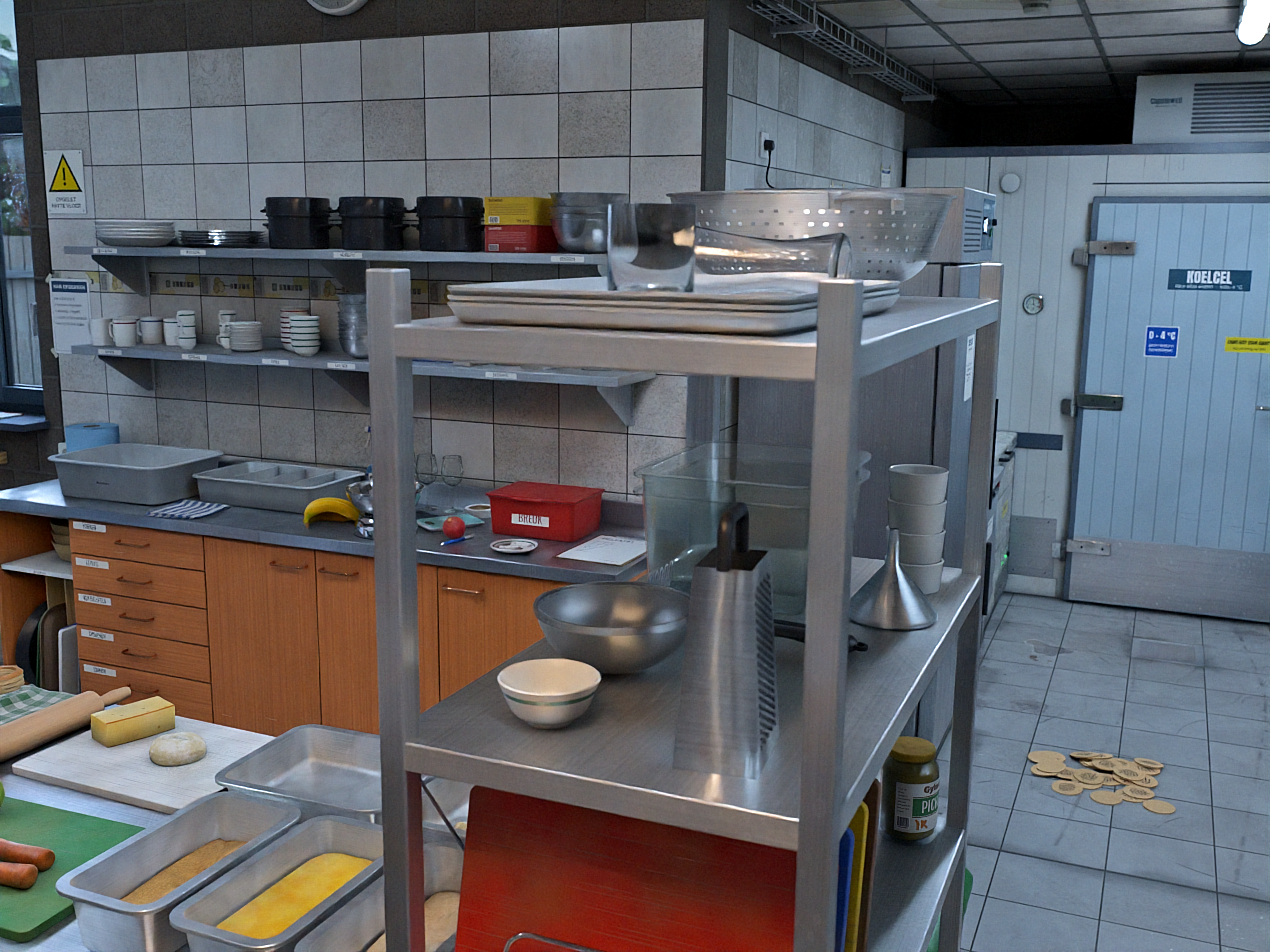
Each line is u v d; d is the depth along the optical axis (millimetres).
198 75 4513
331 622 3956
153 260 4739
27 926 1669
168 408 4832
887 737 1240
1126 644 5784
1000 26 5156
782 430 4103
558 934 1288
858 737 1225
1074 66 6309
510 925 1309
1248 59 5999
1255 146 5828
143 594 4258
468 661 3773
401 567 1170
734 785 1114
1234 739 4688
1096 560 6349
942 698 4193
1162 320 6042
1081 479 6314
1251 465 5993
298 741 2210
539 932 1296
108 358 4627
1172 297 6007
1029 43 5593
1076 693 5150
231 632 4129
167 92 4581
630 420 4057
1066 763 4457
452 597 3757
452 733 1224
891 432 3961
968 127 8216
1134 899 3538
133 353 4461
